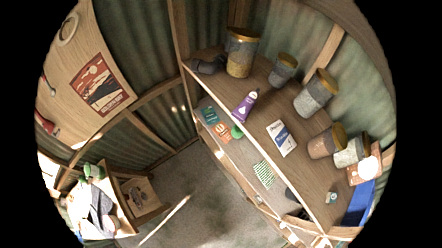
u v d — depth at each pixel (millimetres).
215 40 570
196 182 1278
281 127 273
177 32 289
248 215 1070
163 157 1328
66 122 178
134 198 880
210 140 1020
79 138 286
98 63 216
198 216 1059
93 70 214
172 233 890
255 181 524
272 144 255
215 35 539
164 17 307
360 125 189
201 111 711
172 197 1158
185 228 955
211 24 472
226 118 697
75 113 219
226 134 645
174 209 1079
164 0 239
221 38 591
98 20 112
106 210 334
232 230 965
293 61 256
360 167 121
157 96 631
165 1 246
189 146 1499
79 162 374
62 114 142
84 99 239
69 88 143
